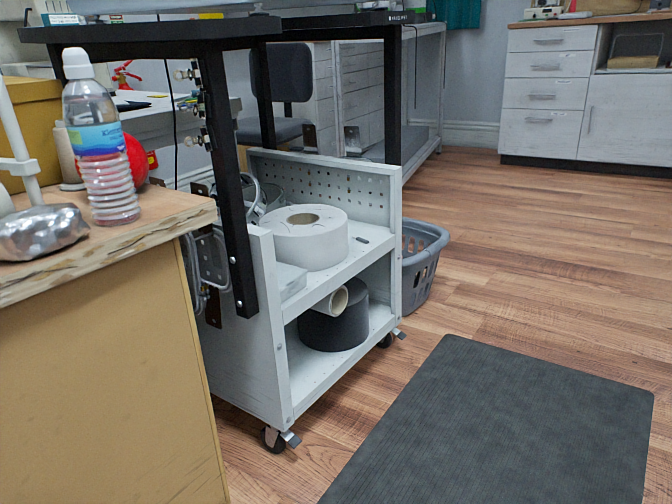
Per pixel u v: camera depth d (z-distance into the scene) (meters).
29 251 0.671
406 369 1.543
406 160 3.165
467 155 3.832
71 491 0.817
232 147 0.899
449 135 4.124
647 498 1.112
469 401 1.397
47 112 0.984
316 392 1.263
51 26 0.907
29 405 0.731
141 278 0.830
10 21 1.755
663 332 1.654
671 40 3.130
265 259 0.998
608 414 1.331
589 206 2.716
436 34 3.895
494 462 1.206
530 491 1.133
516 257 2.205
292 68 2.658
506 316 1.783
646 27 3.170
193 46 0.827
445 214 2.726
